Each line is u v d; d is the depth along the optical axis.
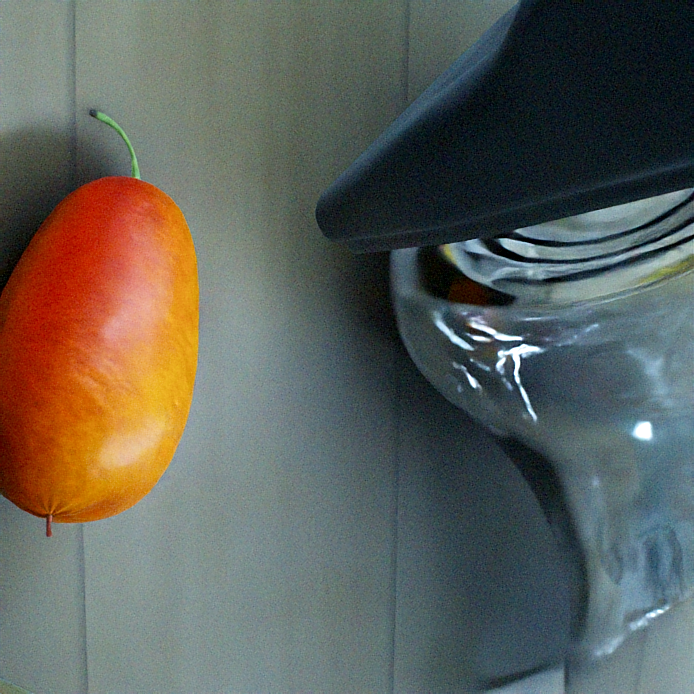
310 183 0.238
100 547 0.230
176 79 0.223
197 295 0.210
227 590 0.243
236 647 0.246
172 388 0.201
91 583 0.230
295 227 0.238
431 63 0.245
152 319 0.200
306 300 0.241
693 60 0.057
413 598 0.263
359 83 0.239
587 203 0.071
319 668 0.255
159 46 0.220
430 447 0.259
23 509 0.202
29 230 0.215
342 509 0.252
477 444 0.264
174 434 0.202
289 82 0.233
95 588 0.231
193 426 0.235
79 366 0.195
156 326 0.200
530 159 0.071
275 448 0.243
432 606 0.265
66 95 0.215
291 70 0.232
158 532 0.235
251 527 0.243
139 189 0.209
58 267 0.201
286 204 0.236
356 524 0.254
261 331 0.238
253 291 0.236
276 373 0.241
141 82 0.220
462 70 0.085
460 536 0.266
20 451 0.195
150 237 0.205
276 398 0.241
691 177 0.064
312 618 0.253
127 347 0.197
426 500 0.260
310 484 0.248
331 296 0.243
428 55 0.245
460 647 0.270
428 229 0.084
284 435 0.243
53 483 0.195
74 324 0.196
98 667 0.234
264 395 0.240
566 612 0.282
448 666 0.270
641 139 0.063
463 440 0.262
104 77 0.217
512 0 0.251
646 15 0.057
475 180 0.076
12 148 0.212
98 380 0.195
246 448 0.240
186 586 0.239
